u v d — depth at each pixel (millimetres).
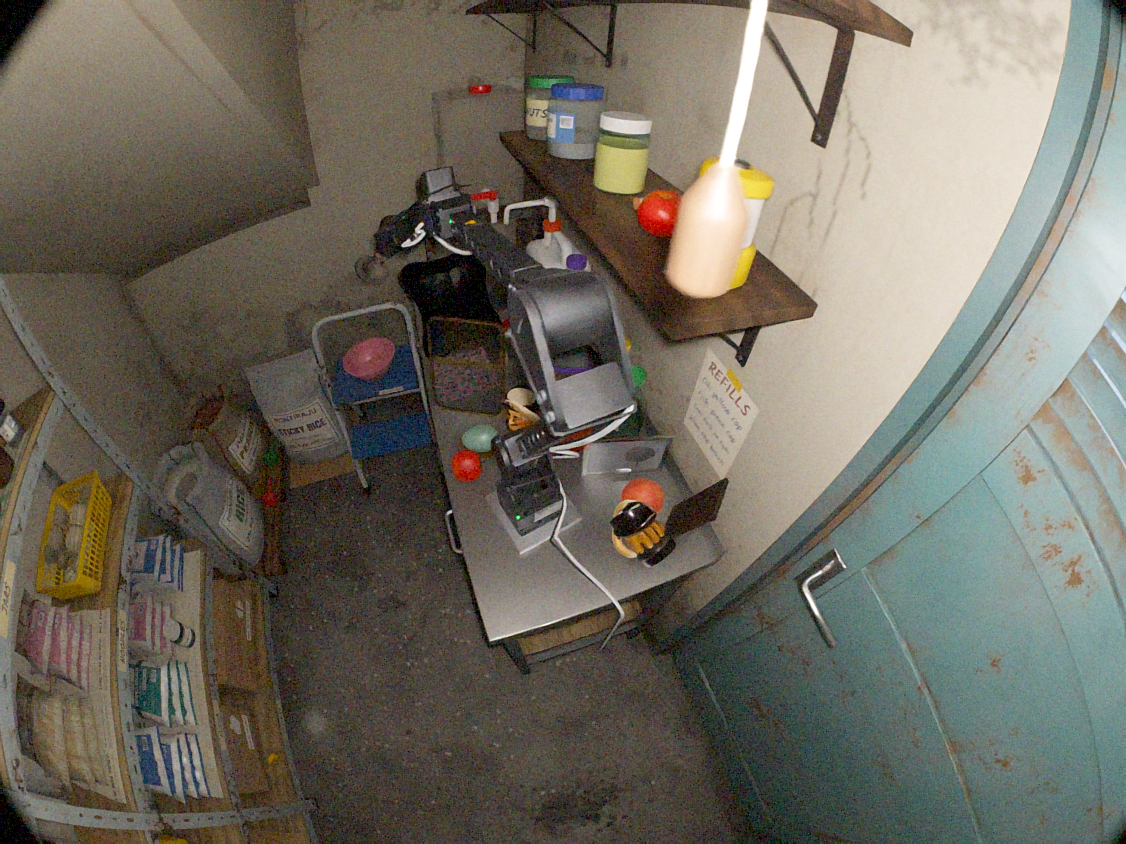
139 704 521
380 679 1275
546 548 812
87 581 461
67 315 649
